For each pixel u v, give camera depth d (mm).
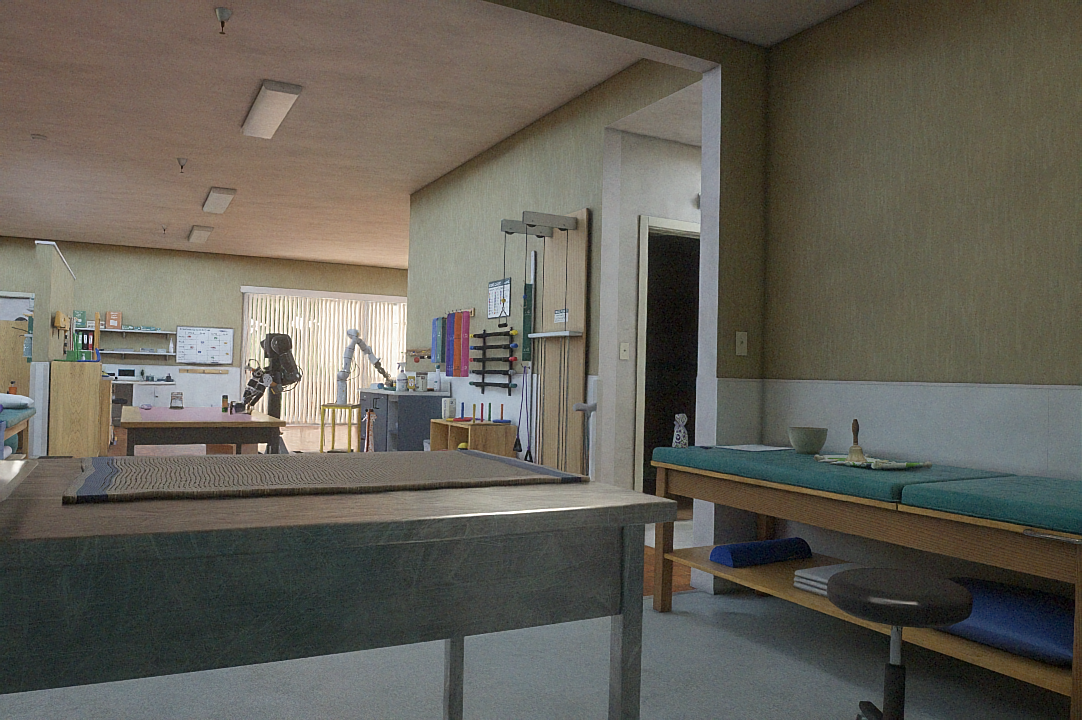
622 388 5363
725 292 3804
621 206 5367
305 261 14438
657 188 5510
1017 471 2756
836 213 3533
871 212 3363
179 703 2344
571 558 1005
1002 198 2842
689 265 10590
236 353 13866
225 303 13783
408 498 1002
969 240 2956
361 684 2549
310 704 2379
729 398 3802
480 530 906
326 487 1017
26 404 6585
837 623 3315
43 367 7651
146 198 9330
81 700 2327
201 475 1109
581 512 970
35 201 9573
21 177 8331
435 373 7987
